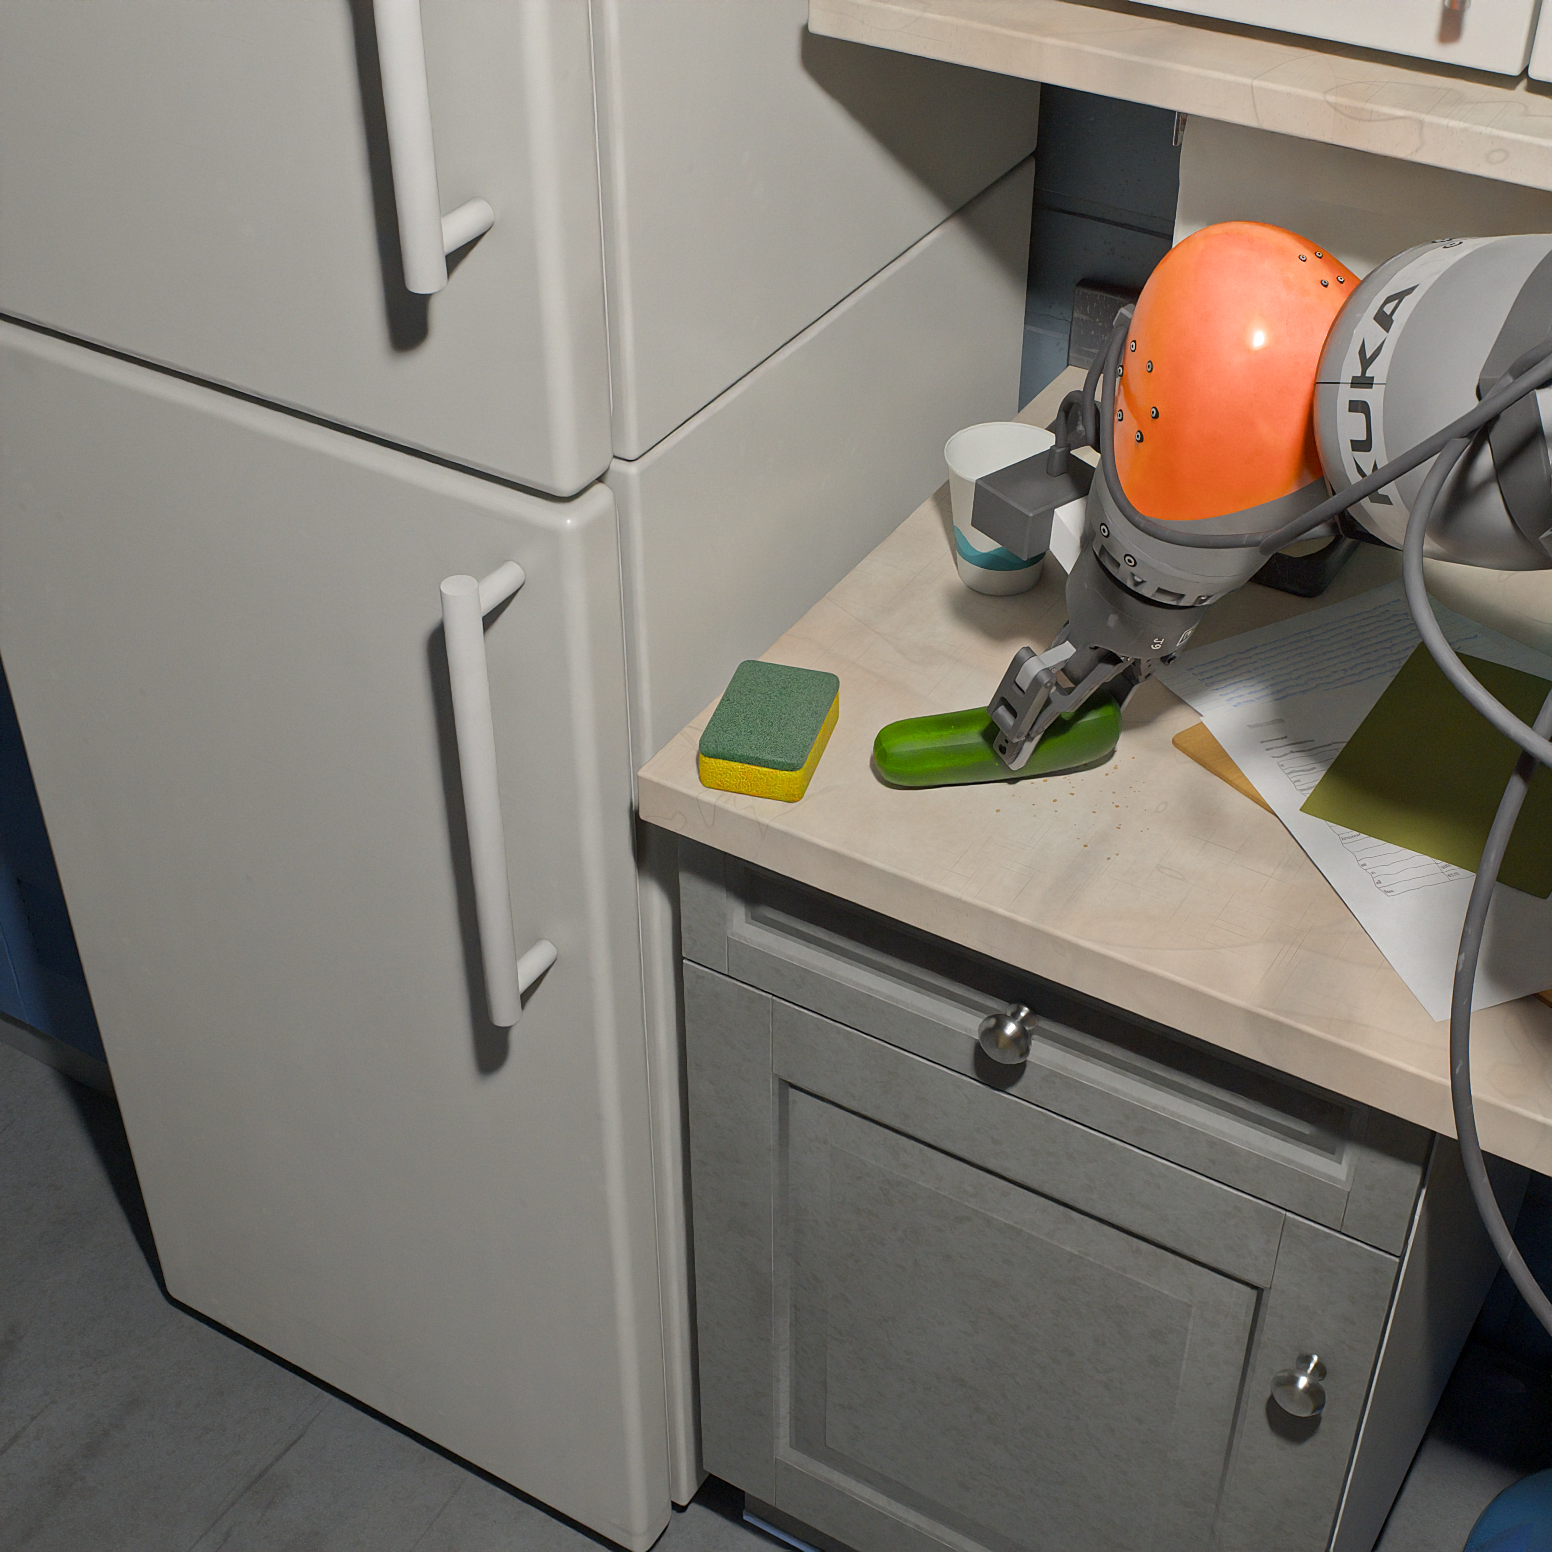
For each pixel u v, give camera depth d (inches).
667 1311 71.29
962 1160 58.50
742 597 59.08
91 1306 86.30
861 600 59.80
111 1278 87.35
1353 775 53.40
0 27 51.72
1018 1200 58.03
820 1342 66.17
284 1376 83.74
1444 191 50.99
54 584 62.83
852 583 60.44
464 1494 79.76
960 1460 65.51
